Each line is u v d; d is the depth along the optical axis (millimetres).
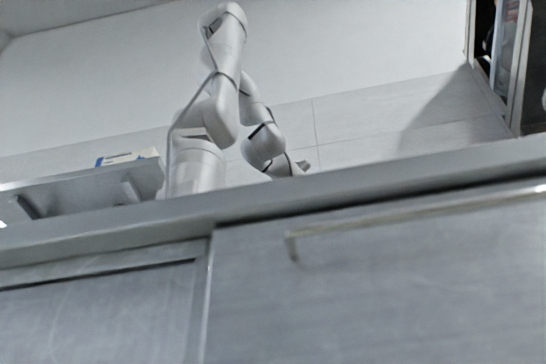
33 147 2094
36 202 1596
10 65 2803
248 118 1101
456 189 499
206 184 700
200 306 478
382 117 1728
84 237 539
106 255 553
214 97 833
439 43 2007
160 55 2481
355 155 1613
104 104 2235
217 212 518
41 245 547
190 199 541
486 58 1861
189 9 2841
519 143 497
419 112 1705
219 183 728
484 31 1734
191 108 831
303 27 2369
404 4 2320
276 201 511
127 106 2177
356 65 2020
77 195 1578
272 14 2551
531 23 1231
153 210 541
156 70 2370
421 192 501
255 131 1088
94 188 1558
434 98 1744
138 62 2477
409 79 1860
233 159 1735
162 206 543
